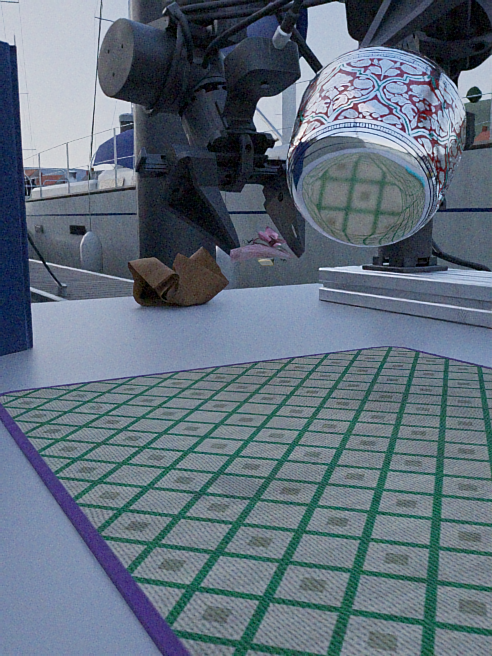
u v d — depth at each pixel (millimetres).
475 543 221
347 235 399
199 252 872
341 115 361
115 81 561
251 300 876
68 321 713
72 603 193
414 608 185
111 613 188
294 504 252
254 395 405
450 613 182
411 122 357
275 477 278
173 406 383
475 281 687
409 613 182
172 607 186
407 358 505
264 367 479
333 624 178
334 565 208
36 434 335
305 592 193
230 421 354
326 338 603
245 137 558
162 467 290
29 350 559
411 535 227
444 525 234
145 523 237
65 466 292
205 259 866
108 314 761
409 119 358
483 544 220
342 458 299
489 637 172
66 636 178
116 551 218
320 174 374
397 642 170
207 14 559
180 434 333
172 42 565
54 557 219
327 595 191
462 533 228
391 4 429
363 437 327
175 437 329
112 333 637
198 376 453
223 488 267
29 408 381
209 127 565
